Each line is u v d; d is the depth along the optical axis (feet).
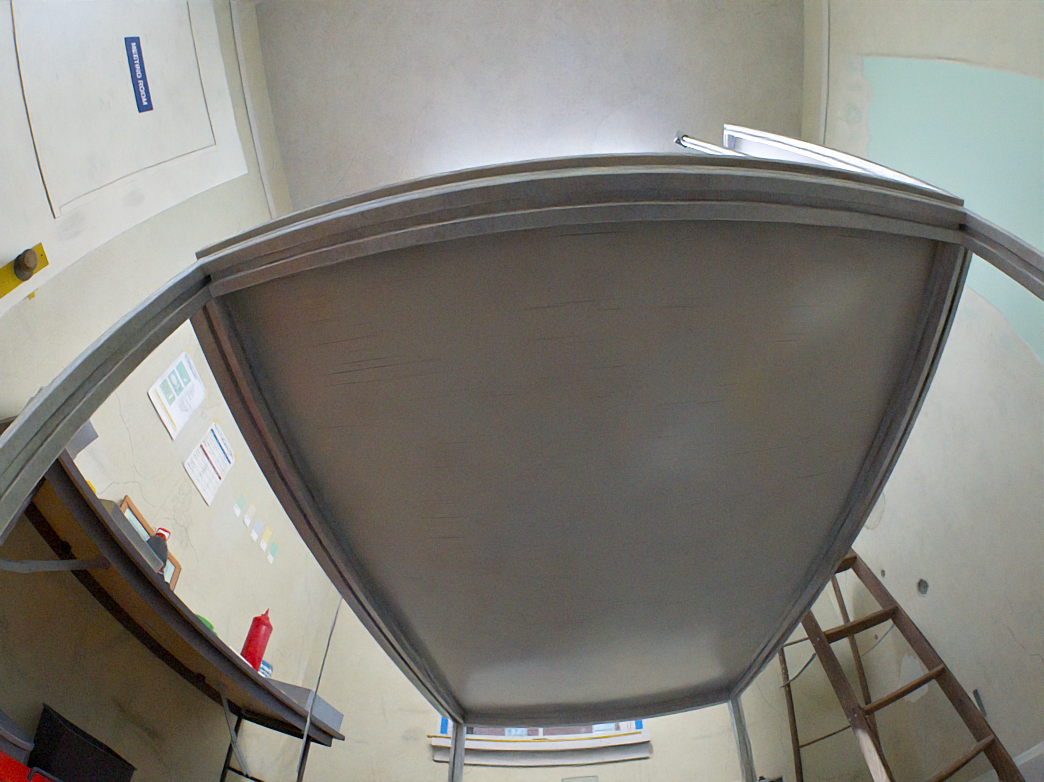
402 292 1.539
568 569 2.516
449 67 5.678
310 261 1.305
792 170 1.228
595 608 2.808
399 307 1.573
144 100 2.415
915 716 3.219
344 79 5.639
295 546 6.568
